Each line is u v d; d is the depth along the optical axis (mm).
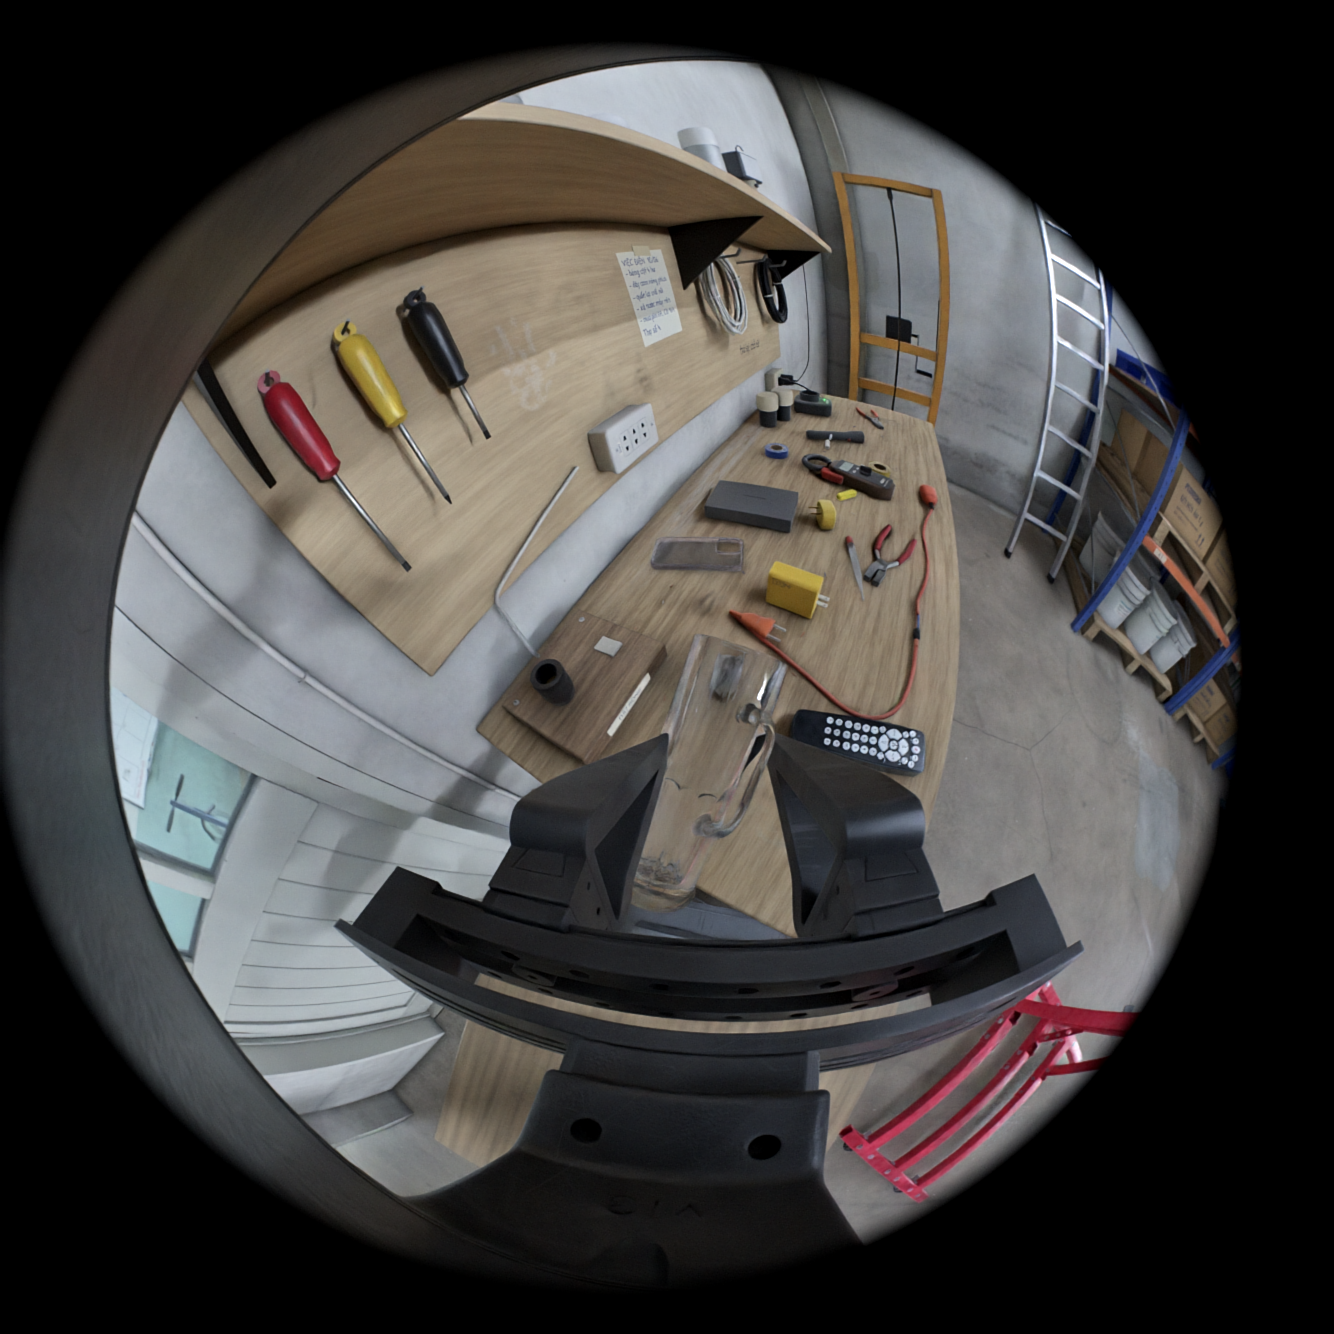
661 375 473
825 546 509
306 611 250
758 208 173
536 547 441
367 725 347
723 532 580
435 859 688
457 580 366
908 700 349
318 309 114
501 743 469
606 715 418
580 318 310
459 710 462
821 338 1274
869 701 366
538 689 394
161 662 131
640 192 137
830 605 450
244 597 192
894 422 709
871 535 498
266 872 329
